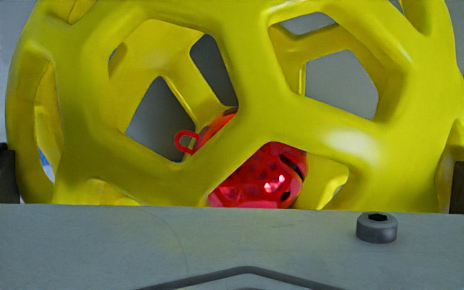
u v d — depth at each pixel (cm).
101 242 10.4
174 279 9.6
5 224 10.9
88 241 10.5
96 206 11.5
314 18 24.7
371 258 10.2
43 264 9.9
